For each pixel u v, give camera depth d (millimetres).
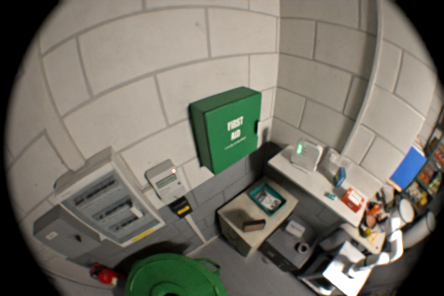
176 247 1167
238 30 530
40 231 199
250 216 1134
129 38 314
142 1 259
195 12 385
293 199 1215
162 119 549
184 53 462
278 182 1338
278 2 535
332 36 466
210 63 550
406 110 317
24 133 159
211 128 565
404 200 890
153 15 313
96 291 639
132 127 480
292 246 1074
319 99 711
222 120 580
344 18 358
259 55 681
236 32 531
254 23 549
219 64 578
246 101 611
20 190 154
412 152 441
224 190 1144
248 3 466
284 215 1111
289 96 862
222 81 635
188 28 412
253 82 759
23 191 169
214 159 668
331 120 705
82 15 159
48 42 119
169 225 922
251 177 1340
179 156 696
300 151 814
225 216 1145
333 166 806
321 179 790
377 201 986
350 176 719
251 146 814
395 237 379
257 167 1313
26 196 183
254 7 493
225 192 1171
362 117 543
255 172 1340
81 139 355
